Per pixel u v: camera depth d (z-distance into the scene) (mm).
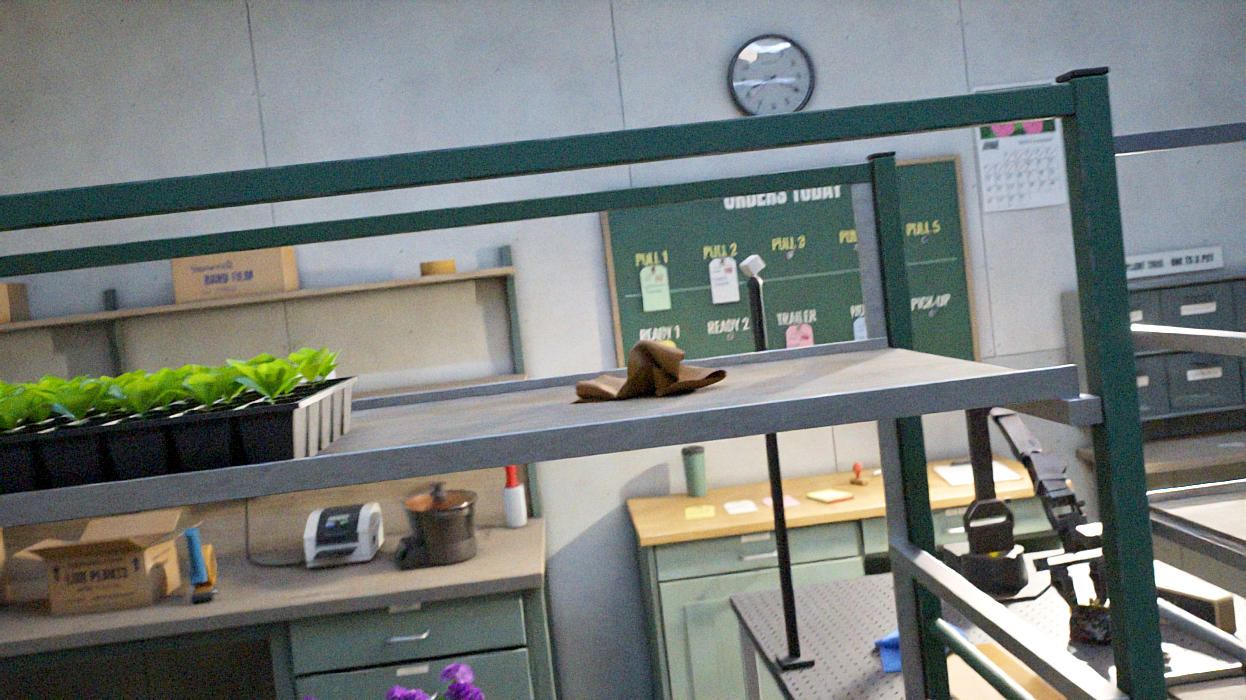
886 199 1438
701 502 3637
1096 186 891
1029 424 3923
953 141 3874
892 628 2159
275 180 849
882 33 3846
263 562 3574
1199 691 1456
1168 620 1383
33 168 3673
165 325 3717
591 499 3829
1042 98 886
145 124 3693
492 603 3075
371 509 3493
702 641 3290
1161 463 3539
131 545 3134
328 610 3019
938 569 1326
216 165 3712
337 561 3397
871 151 3856
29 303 3686
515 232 3784
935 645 1461
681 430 897
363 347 3762
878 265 1455
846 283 3840
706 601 3287
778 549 2019
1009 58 3878
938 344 3868
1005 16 3872
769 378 1211
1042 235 3905
